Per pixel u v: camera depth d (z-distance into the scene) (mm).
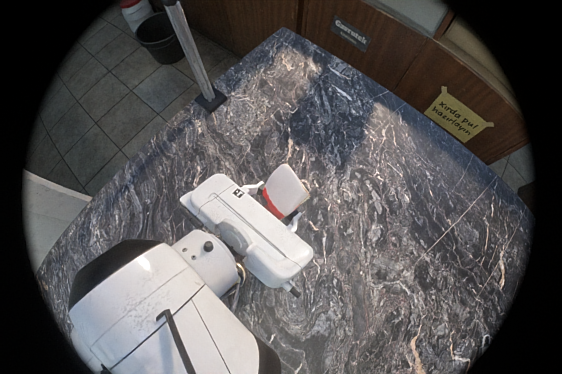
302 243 320
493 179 505
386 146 525
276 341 418
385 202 490
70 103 1435
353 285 445
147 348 118
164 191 495
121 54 1546
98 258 141
